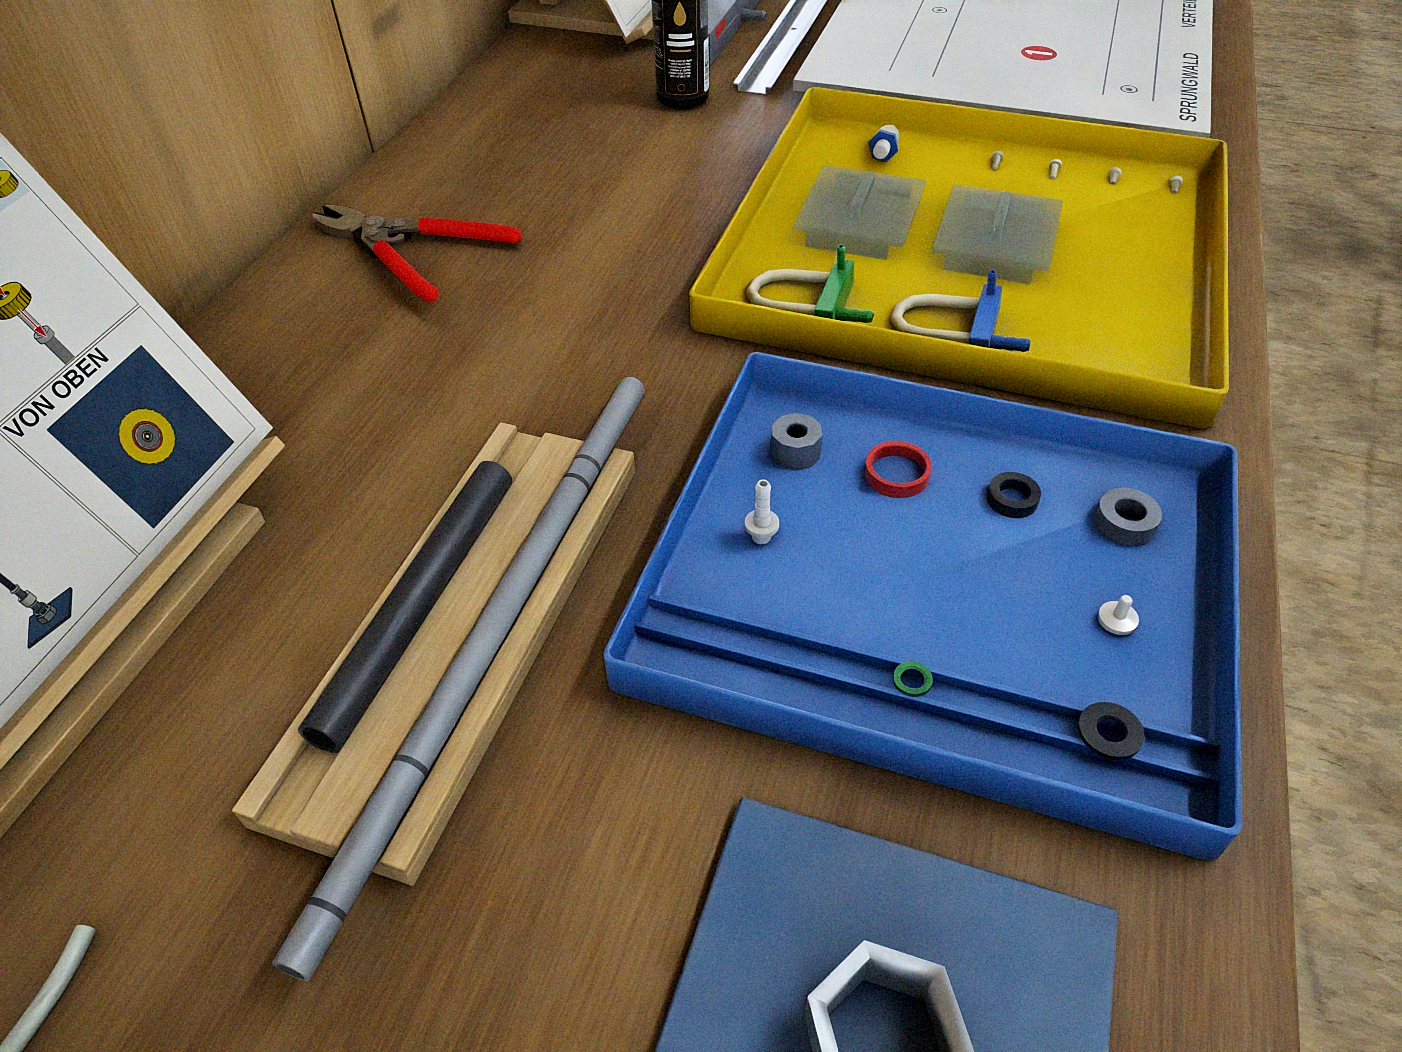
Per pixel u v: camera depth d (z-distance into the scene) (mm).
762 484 527
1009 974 396
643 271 733
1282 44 2895
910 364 645
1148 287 701
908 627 513
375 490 591
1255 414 618
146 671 510
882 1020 386
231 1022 398
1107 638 506
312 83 793
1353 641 1527
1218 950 408
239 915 426
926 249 737
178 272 708
